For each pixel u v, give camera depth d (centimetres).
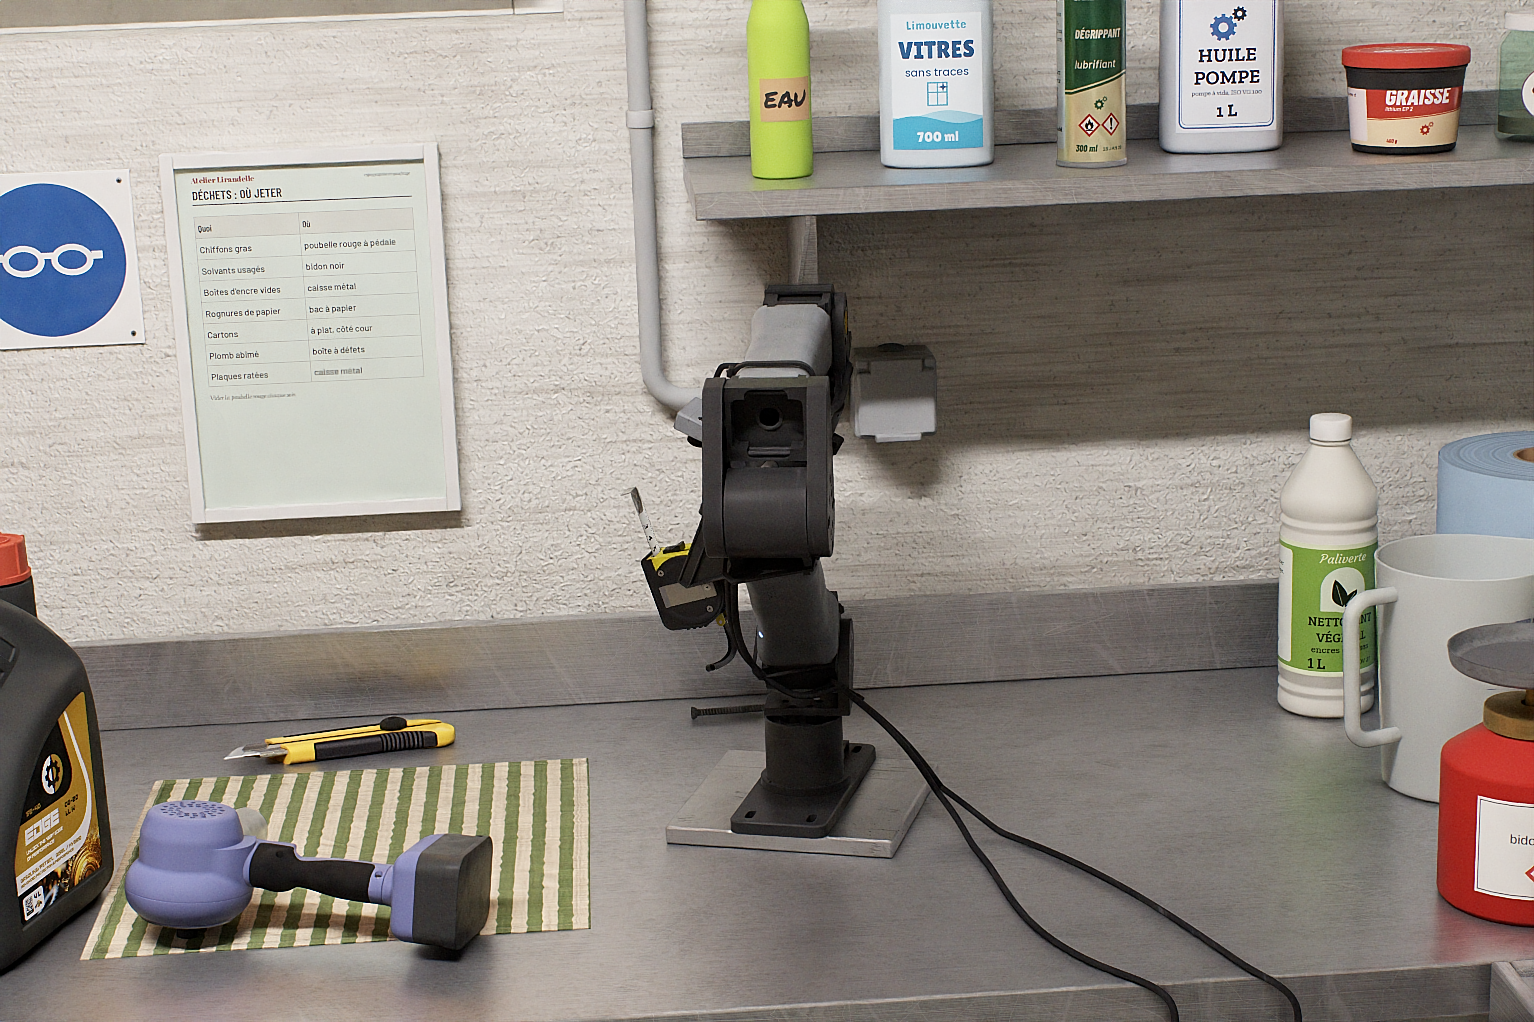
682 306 230.4
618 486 234.0
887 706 232.1
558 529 234.6
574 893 193.1
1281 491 224.9
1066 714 228.4
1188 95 215.6
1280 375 235.9
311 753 222.4
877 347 230.8
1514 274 235.2
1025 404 234.9
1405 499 239.7
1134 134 228.3
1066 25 208.6
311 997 177.4
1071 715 228.1
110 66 221.7
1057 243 231.4
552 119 225.5
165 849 183.1
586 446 232.9
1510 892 181.2
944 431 234.9
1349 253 233.6
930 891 191.5
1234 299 233.9
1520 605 218.1
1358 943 180.2
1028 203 206.1
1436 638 227.4
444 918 180.4
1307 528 221.3
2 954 181.5
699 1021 173.6
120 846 205.5
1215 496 238.3
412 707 234.3
